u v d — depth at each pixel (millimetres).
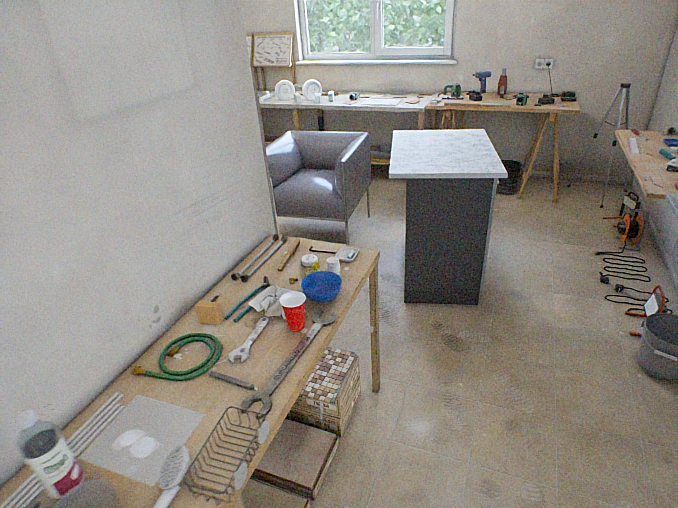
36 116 930
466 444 1851
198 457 1000
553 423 1912
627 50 3540
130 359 1279
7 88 868
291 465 1731
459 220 2382
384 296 2782
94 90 1049
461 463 1778
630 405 1965
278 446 1808
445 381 2155
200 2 1336
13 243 923
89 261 1104
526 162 3990
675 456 1740
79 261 1078
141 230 1250
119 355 1238
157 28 1198
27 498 931
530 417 1946
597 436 1843
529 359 2246
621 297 2631
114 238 1167
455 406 2023
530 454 1792
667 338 2165
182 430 1066
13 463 987
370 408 2042
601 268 2905
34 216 957
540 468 1738
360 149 3187
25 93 902
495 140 4279
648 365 2090
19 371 973
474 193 2292
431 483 1713
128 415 1114
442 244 2472
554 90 3879
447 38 4046
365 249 1764
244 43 1571
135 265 1248
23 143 913
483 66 3995
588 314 2517
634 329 2386
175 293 1421
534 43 3758
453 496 1664
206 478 955
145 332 1321
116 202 1156
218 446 1019
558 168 3821
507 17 3737
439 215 2383
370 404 2062
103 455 1017
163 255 1346
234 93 1560
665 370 2036
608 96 3748
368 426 1958
